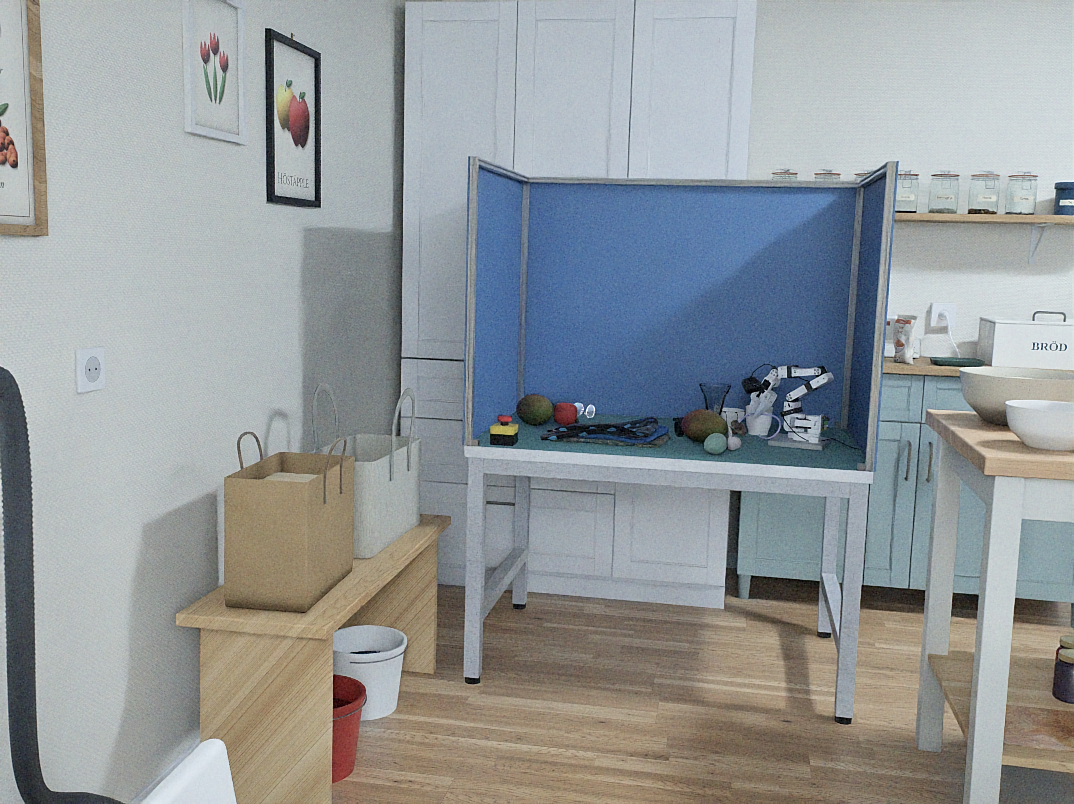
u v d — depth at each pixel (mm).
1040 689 2566
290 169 2957
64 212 1996
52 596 2022
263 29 2765
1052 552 3744
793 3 4093
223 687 2388
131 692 2311
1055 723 2377
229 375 2673
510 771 2618
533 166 3736
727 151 3611
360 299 3572
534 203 3666
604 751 2737
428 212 3826
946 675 2630
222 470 2663
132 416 2253
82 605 2117
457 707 2972
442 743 2755
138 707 2342
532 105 3708
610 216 3624
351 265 3472
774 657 3418
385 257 3802
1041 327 3745
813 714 3001
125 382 2221
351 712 2521
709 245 3575
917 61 4039
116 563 2225
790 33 4108
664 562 3821
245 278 2732
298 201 2991
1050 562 3750
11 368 1873
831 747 2804
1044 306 4063
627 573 3848
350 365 3511
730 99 3589
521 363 3723
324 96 3182
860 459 3007
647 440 3074
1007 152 4021
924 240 4110
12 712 1700
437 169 3801
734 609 3870
